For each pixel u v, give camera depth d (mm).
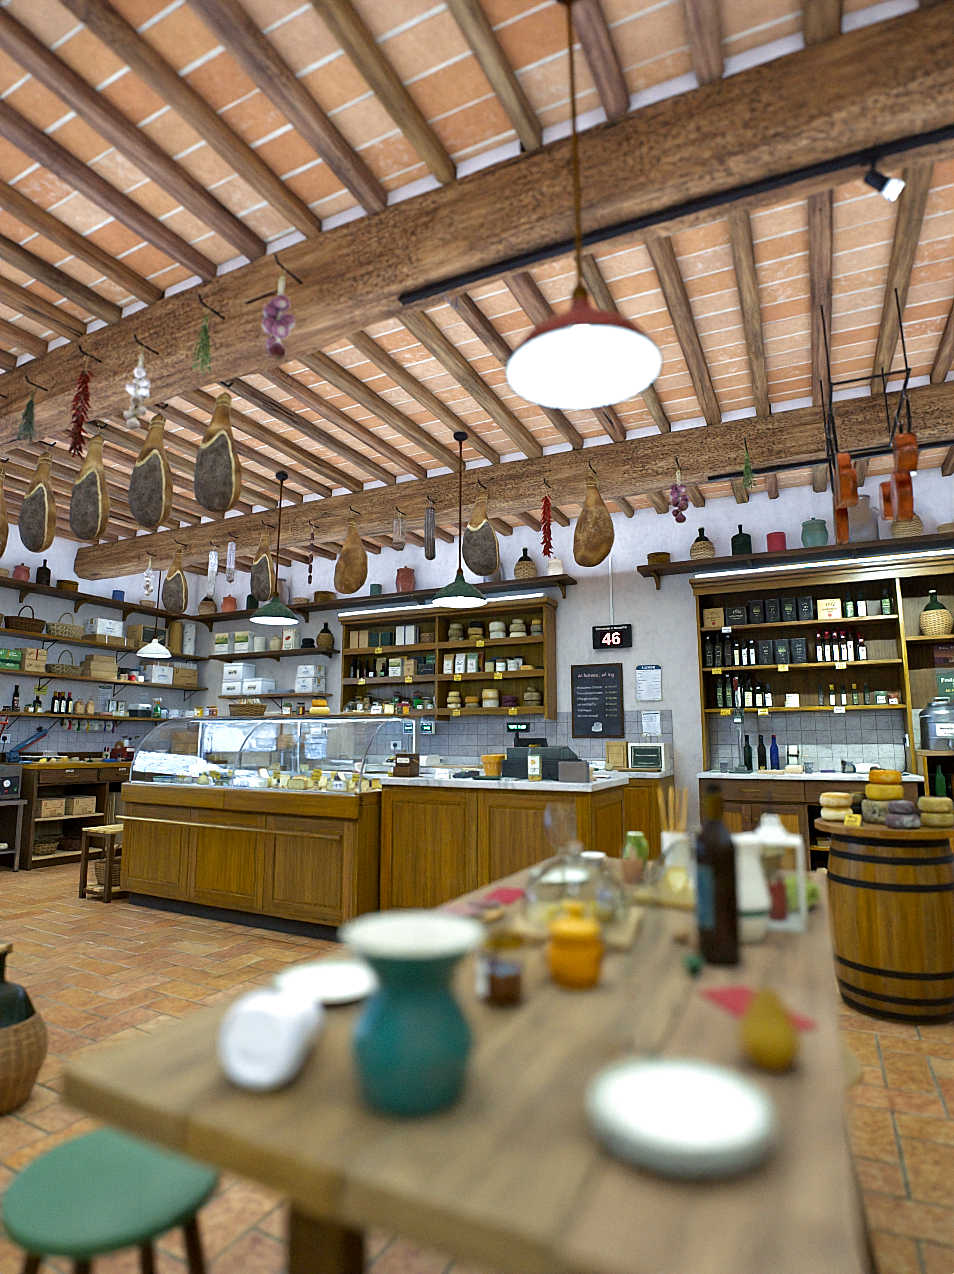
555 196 2143
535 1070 753
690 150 1954
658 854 4906
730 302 3105
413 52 1942
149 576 6242
